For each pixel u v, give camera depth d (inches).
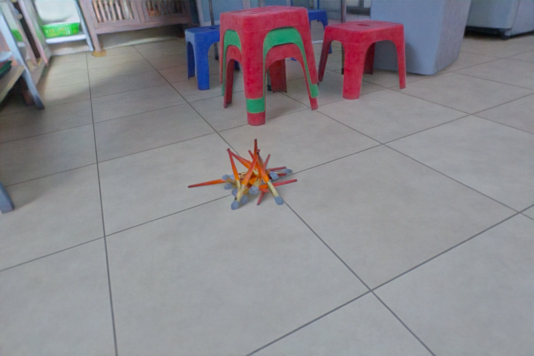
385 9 60.19
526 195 28.96
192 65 72.24
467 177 32.03
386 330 19.23
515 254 23.37
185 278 23.75
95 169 39.24
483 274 22.11
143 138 46.17
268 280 23.04
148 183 35.56
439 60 59.71
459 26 61.88
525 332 18.50
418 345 18.33
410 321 19.60
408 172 33.59
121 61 95.56
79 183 36.66
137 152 42.42
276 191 30.75
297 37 45.01
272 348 18.81
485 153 35.67
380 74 64.52
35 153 44.48
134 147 43.80
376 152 37.70
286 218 28.74
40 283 24.36
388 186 31.74
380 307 20.55
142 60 94.54
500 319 19.28
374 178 33.12
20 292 23.75
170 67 83.95
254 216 29.31
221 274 23.82
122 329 20.57
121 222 29.99
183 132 46.96
